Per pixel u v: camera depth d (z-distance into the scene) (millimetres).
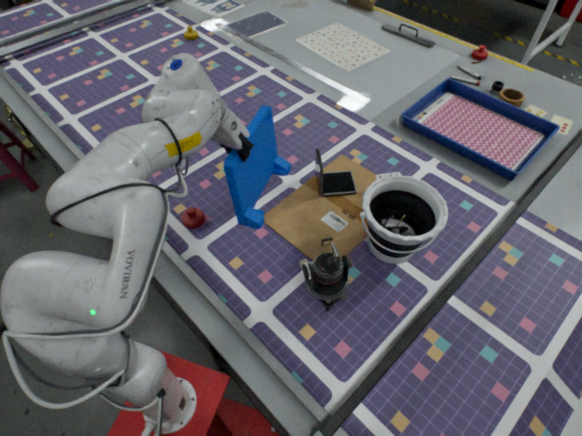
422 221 1153
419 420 902
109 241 2312
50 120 1595
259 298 1100
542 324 1042
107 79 1802
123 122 1602
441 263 1164
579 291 1101
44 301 482
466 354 995
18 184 2613
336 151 1476
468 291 1105
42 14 2225
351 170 1406
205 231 1249
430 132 1486
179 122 611
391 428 893
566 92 1692
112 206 475
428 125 1555
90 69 1857
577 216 1268
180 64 705
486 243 1104
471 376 961
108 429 1690
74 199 484
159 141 599
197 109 636
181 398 883
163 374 743
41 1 2332
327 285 1004
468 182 1368
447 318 1056
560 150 1464
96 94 1728
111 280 469
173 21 2151
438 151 1469
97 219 483
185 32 2023
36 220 2418
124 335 629
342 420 828
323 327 1045
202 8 2246
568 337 1019
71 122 1607
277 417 910
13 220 2421
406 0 4279
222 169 1424
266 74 1810
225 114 822
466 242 1210
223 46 1975
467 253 1185
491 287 1112
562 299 1086
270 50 1941
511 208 1292
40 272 487
